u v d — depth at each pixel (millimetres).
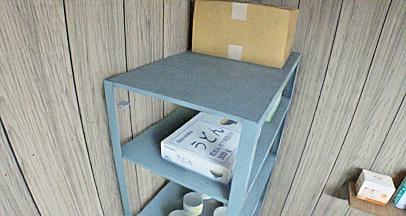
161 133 822
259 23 761
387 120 1000
